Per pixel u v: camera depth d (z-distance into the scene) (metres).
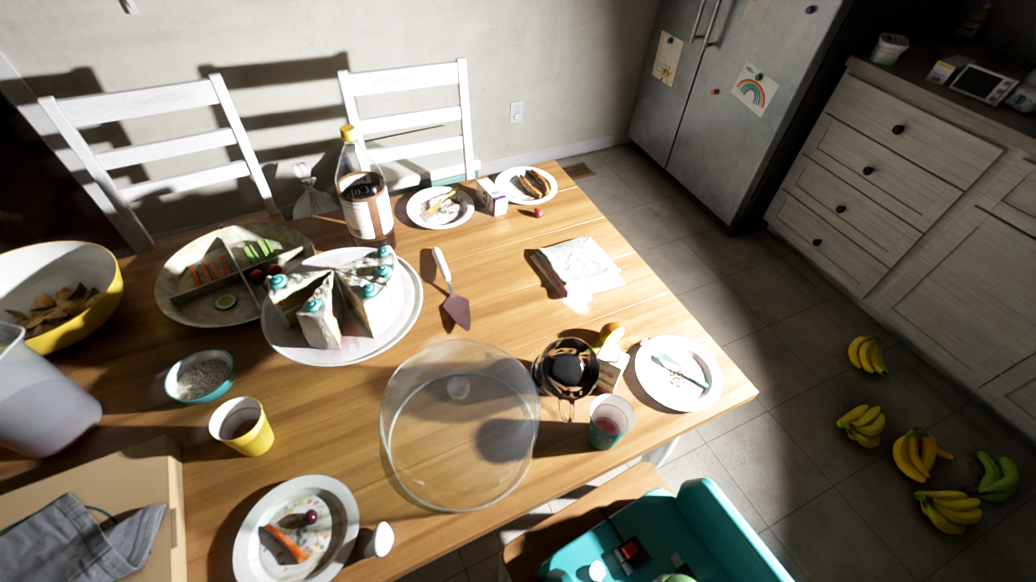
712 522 0.899
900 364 1.979
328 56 1.894
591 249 1.205
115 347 0.947
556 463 0.848
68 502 0.716
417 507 0.784
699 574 0.919
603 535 0.953
